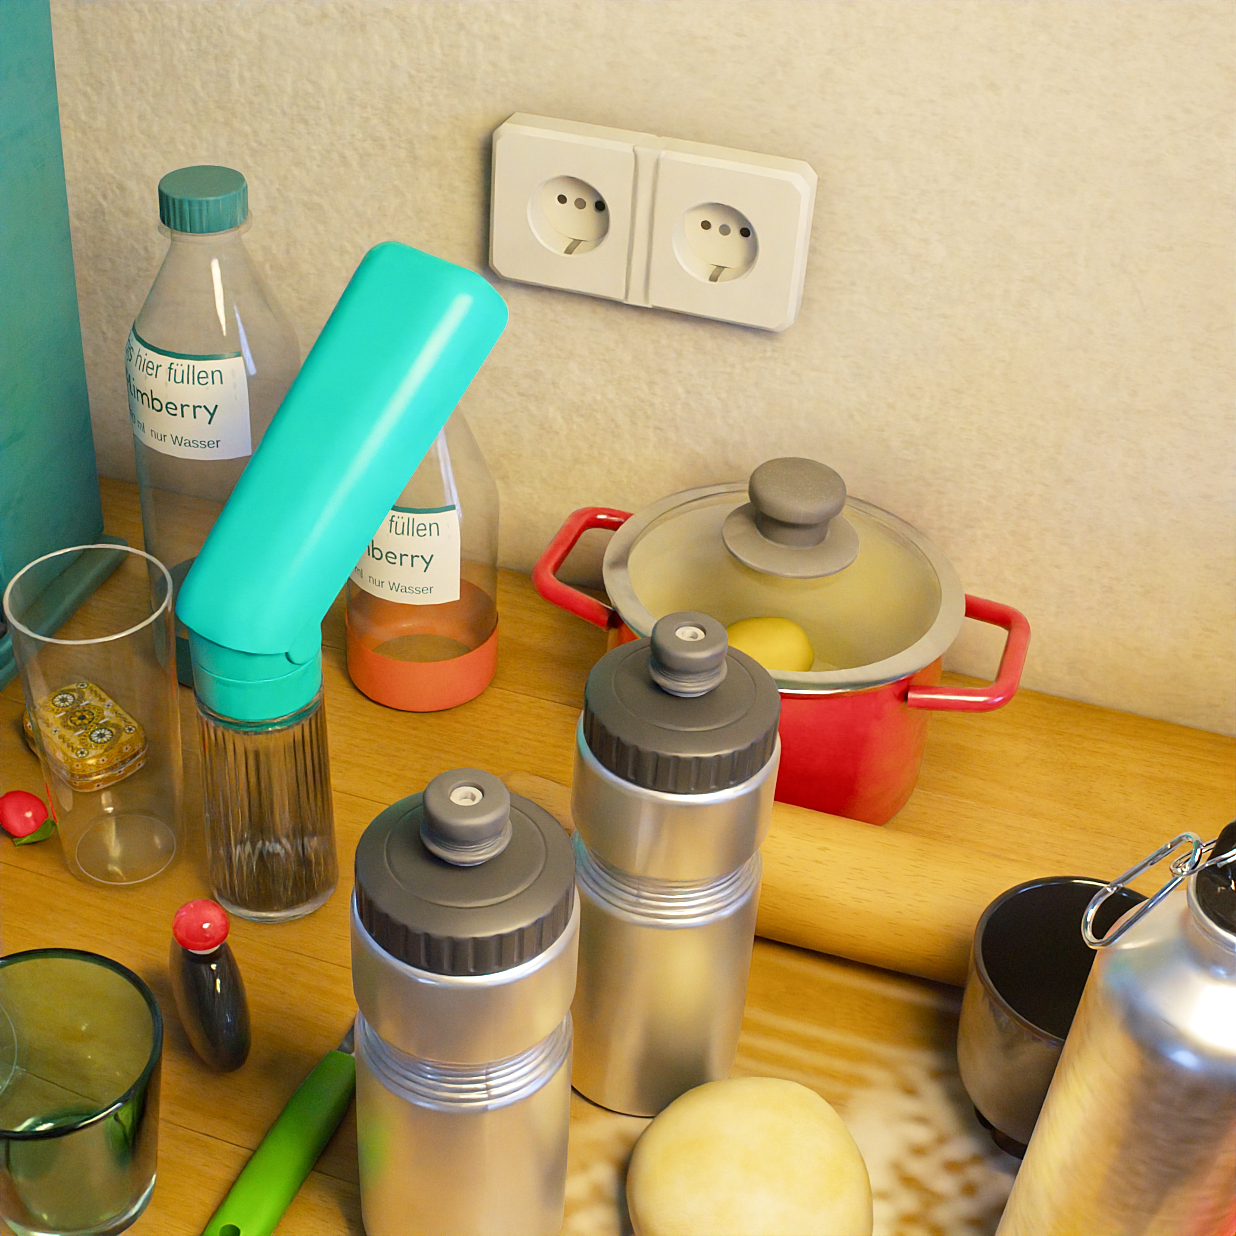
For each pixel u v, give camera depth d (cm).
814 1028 72.3
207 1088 67.8
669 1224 60.3
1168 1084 47.6
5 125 76.6
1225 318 77.3
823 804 78.6
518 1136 56.1
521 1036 53.2
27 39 76.5
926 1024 72.8
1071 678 90.6
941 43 74.3
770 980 74.3
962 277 80.2
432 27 80.8
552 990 53.1
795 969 74.9
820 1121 62.8
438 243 87.3
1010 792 84.9
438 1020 52.0
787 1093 63.8
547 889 51.7
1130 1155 49.7
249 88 85.4
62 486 89.4
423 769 83.7
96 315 96.1
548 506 94.4
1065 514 85.4
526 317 88.2
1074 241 77.5
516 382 90.6
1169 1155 49.0
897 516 85.0
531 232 83.3
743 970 65.4
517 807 54.3
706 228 82.6
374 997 53.0
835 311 83.1
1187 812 84.4
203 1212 63.1
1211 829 83.5
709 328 85.6
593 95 80.5
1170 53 71.5
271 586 65.7
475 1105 54.6
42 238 82.0
